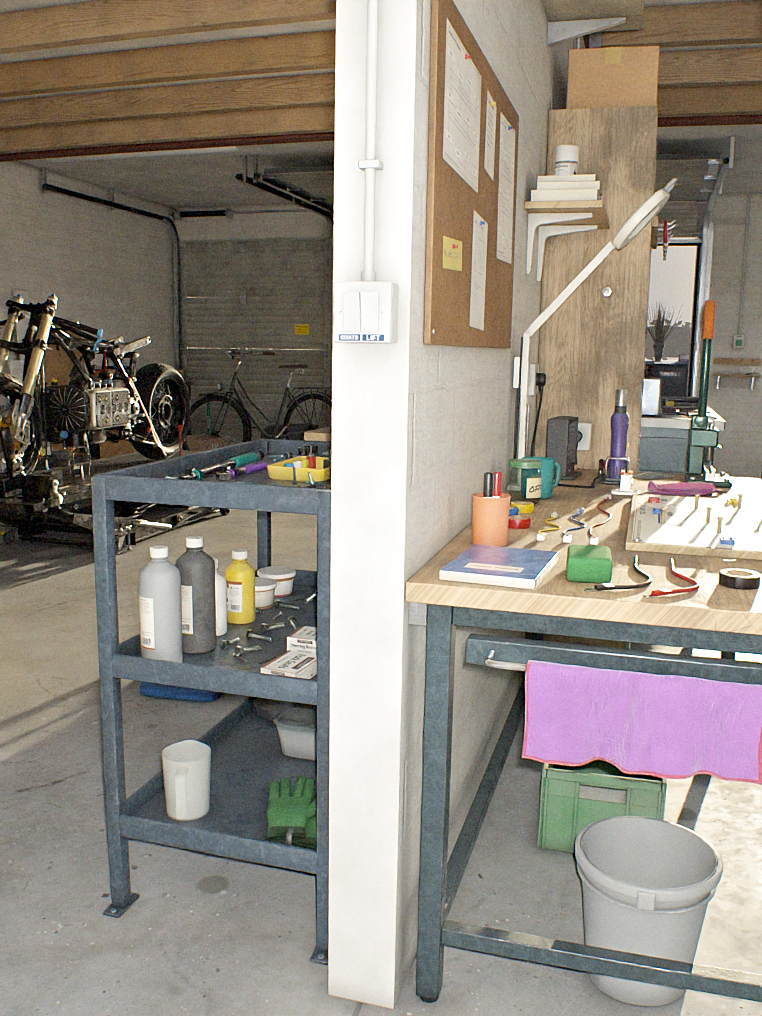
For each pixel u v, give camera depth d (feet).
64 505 14.193
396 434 4.454
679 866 5.450
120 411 16.419
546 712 4.268
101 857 6.482
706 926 5.791
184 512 18.652
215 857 6.528
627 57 8.821
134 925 5.713
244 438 27.292
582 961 4.769
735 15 11.721
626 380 9.060
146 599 5.599
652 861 5.554
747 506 6.760
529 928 5.768
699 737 4.102
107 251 27.211
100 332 15.364
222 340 30.806
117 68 14.318
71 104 16.824
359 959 5.025
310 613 6.968
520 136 7.249
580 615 4.346
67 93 16.731
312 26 13.125
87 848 6.595
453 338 5.121
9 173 22.775
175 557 15.902
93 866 6.364
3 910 5.815
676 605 4.218
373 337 4.254
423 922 4.982
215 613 6.061
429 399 4.831
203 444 28.570
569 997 5.129
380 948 4.973
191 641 5.961
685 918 4.898
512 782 7.778
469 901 6.054
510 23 6.485
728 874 6.391
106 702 5.616
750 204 25.659
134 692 9.647
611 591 4.451
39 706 9.201
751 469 26.868
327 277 29.392
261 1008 5.002
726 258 26.088
